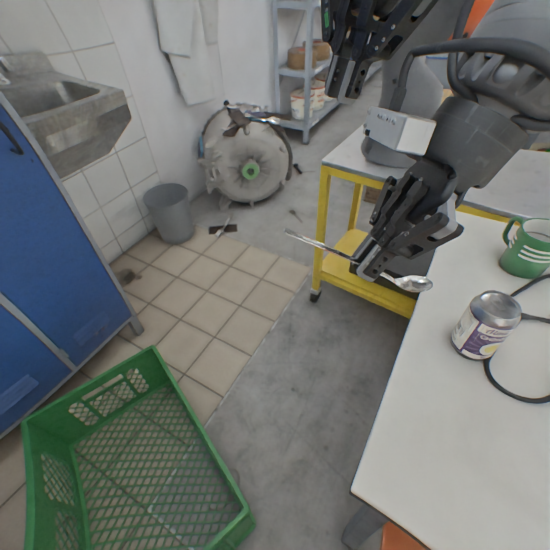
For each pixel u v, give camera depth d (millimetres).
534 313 614
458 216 820
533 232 673
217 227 2005
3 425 1085
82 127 1096
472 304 505
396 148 251
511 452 460
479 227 788
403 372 541
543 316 609
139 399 1274
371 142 1056
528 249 629
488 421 486
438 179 289
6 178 847
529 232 674
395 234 316
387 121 266
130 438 1181
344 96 344
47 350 1105
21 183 875
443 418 489
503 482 438
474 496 427
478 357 535
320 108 2879
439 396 512
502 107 256
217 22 1760
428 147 281
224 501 1042
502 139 259
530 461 455
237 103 1953
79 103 1071
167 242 1923
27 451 942
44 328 1068
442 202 279
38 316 1037
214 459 1123
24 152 859
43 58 1262
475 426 481
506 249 683
